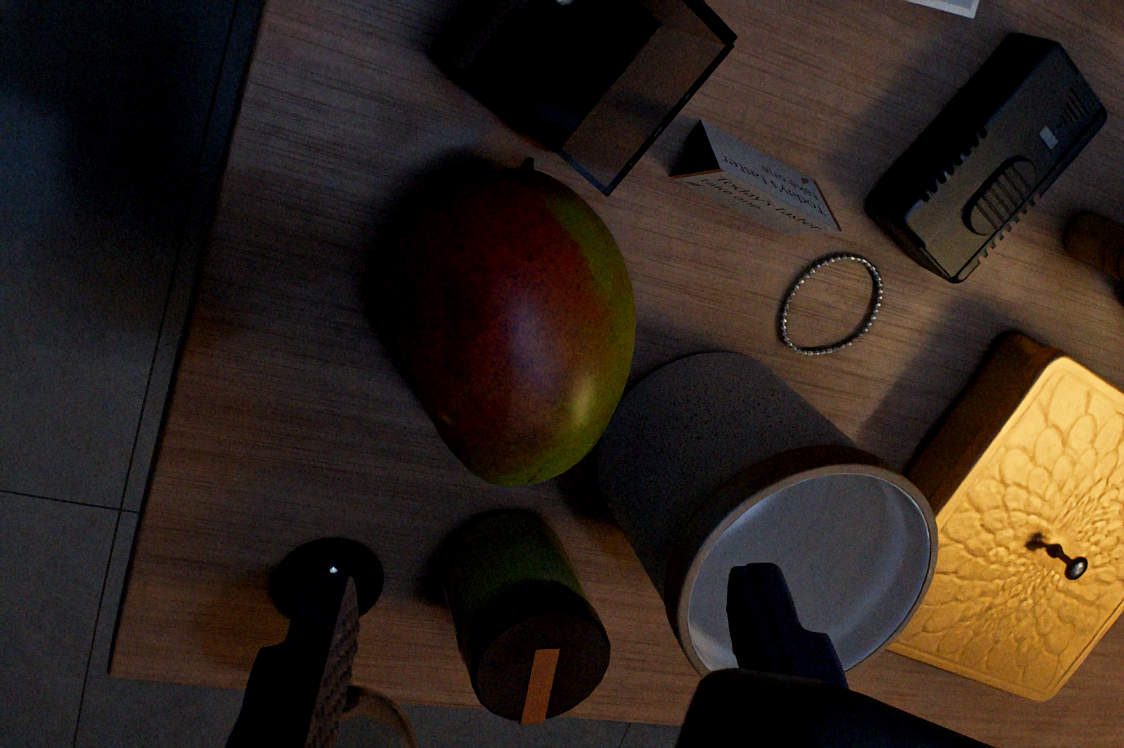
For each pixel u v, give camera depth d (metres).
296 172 0.446
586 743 1.779
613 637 0.613
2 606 1.369
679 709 0.655
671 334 0.532
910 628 0.615
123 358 1.270
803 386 0.570
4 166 1.137
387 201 0.462
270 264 0.460
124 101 1.144
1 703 1.434
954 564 0.601
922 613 0.612
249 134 0.434
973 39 0.506
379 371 0.497
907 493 0.447
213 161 1.198
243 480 0.502
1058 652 0.667
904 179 0.512
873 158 0.520
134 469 1.337
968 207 0.508
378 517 0.532
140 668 0.533
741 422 0.473
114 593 1.407
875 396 0.587
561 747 1.767
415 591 0.559
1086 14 0.517
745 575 0.221
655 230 0.504
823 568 0.530
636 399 0.530
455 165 0.463
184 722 1.532
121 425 1.306
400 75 0.440
